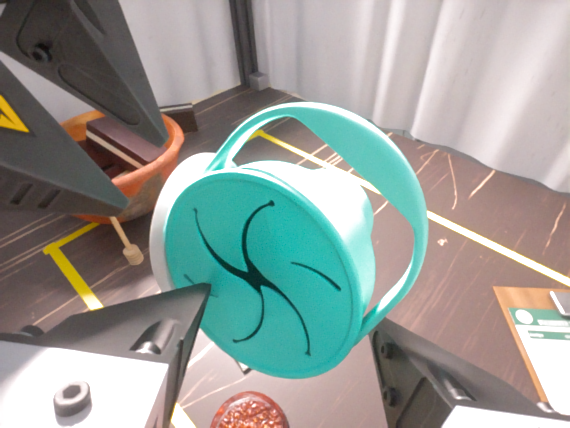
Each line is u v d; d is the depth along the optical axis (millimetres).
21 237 520
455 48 561
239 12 788
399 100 689
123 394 64
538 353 367
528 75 511
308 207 102
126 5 648
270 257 119
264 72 931
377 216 536
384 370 122
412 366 103
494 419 80
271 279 123
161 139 131
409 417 100
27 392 61
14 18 103
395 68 648
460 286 437
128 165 509
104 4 117
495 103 572
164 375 70
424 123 674
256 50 894
